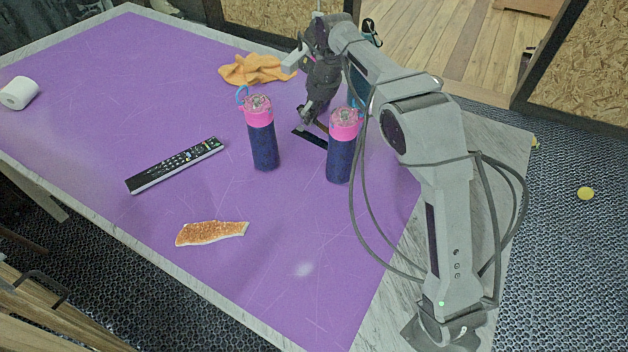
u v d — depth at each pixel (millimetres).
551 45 1765
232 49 1171
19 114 923
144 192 750
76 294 1307
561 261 1437
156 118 919
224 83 1034
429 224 415
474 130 905
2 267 871
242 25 2646
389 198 747
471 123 924
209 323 1248
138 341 1201
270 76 1036
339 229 693
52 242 1455
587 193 1602
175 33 1242
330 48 580
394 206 733
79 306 1275
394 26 2852
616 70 1716
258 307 585
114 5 1703
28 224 1511
